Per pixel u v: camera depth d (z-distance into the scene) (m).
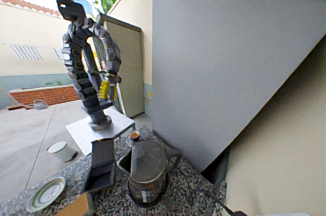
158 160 0.204
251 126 0.337
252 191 0.167
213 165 0.543
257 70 0.153
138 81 1.674
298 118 0.156
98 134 0.529
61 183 0.283
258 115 0.328
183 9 0.205
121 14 1.474
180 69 0.278
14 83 1.910
